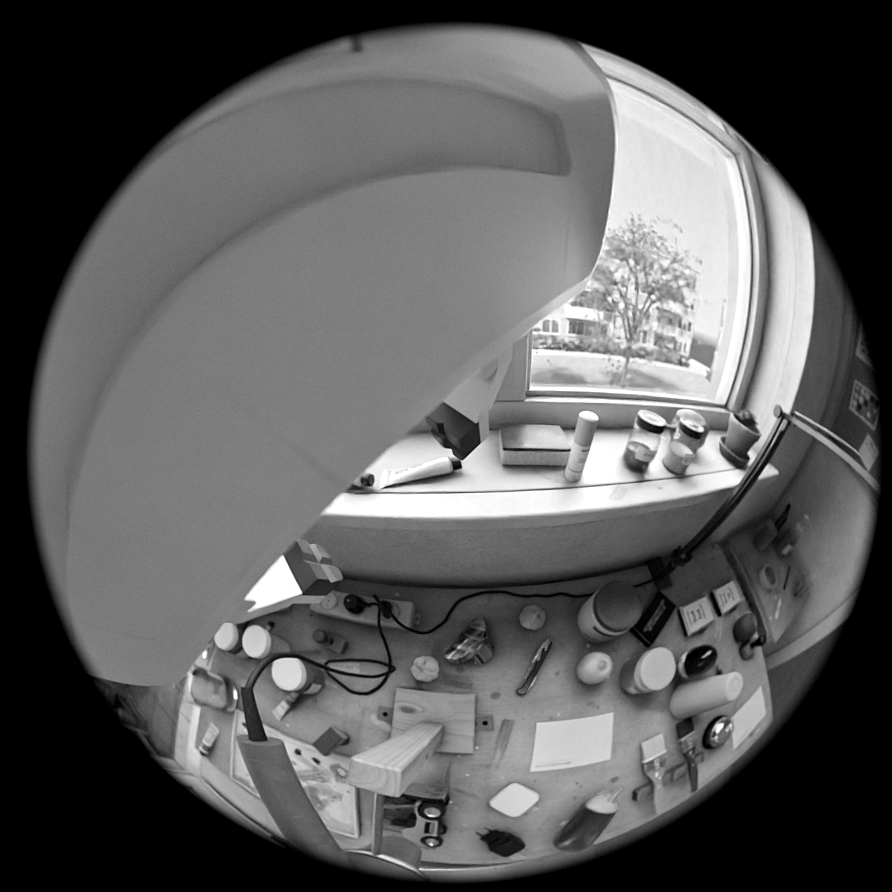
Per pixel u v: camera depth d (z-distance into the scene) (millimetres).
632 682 214
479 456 369
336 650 336
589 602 353
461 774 152
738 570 512
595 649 317
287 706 216
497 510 282
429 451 389
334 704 253
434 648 366
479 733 222
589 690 253
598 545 394
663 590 370
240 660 271
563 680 283
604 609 311
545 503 283
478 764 169
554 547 392
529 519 274
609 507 266
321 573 65
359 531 384
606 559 431
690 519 359
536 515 272
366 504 303
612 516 272
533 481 316
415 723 232
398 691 282
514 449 325
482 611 425
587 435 262
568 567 443
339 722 223
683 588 353
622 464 325
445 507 292
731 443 281
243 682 229
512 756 176
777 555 260
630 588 328
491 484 319
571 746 168
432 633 392
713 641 213
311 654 333
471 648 338
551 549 396
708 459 305
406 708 256
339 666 322
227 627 271
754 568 291
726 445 299
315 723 208
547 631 371
